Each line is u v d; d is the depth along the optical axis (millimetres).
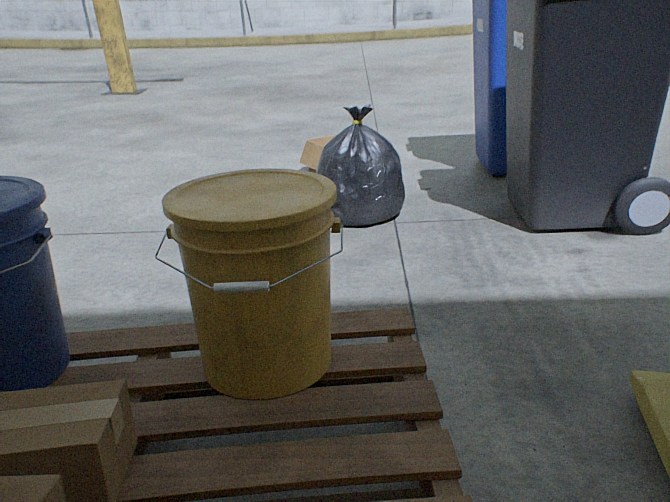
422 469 1039
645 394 1306
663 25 1985
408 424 1273
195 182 1263
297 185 1229
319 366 1263
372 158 2358
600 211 2245
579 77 2047
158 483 1043
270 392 1218
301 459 1072
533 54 2041
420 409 1177
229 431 1162
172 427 1167
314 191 1189
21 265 1151
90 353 1422
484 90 2855
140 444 1272
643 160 2165
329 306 1264
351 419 1168
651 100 2080
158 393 1418
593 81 2053
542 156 2159
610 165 2172
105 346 1441
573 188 2209
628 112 2096
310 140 3129
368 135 2389
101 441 955
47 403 1036
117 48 5538
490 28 2661
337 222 1202
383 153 2378
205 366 1266
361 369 1304
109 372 1344
